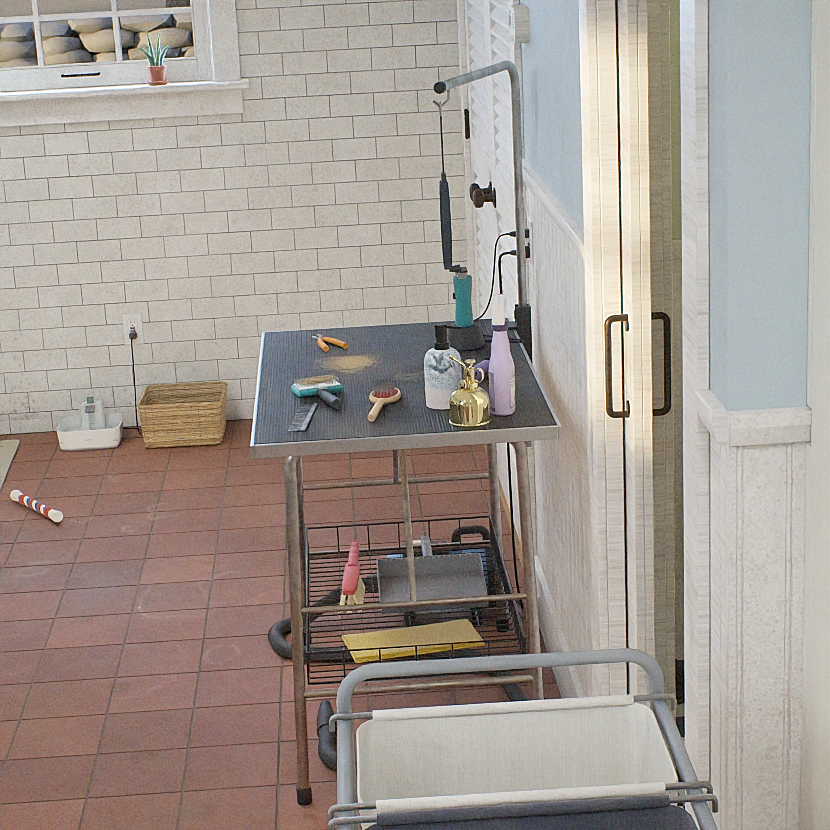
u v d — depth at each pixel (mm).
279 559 5089
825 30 2052
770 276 2196
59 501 5676
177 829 3646
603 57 3101
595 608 3451
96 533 5372
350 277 6333
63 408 6407
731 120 2139
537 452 4477
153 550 5209
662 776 2150
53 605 4838
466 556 4228
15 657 4515
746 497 2277
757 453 2261
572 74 3429
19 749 4021
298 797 3713
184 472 5900
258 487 5715
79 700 4254
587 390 3502
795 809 2408
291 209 6252
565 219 3550
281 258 6299
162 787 3818
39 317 6308
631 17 3003
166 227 6244
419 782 2272
